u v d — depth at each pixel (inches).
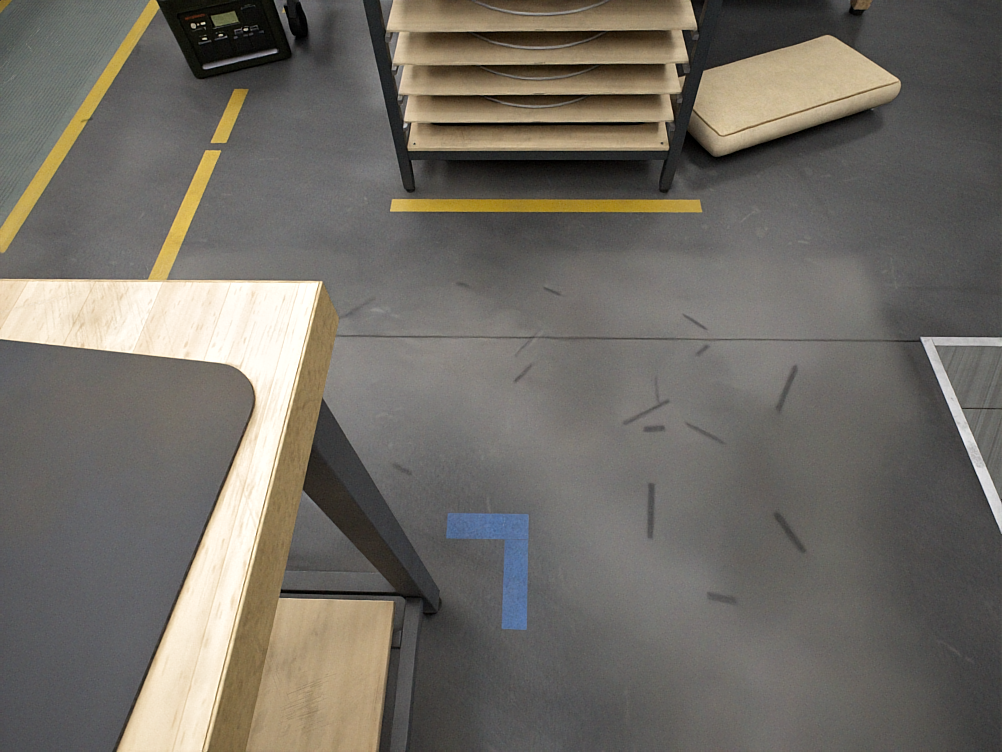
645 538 44.26
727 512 45.15
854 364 51.80
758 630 40.76
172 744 9.23
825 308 55.06
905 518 44.59
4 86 76.81
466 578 43.05
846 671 39.32
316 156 68.19
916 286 56.17
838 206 61.98
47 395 12.49
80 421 12.14
